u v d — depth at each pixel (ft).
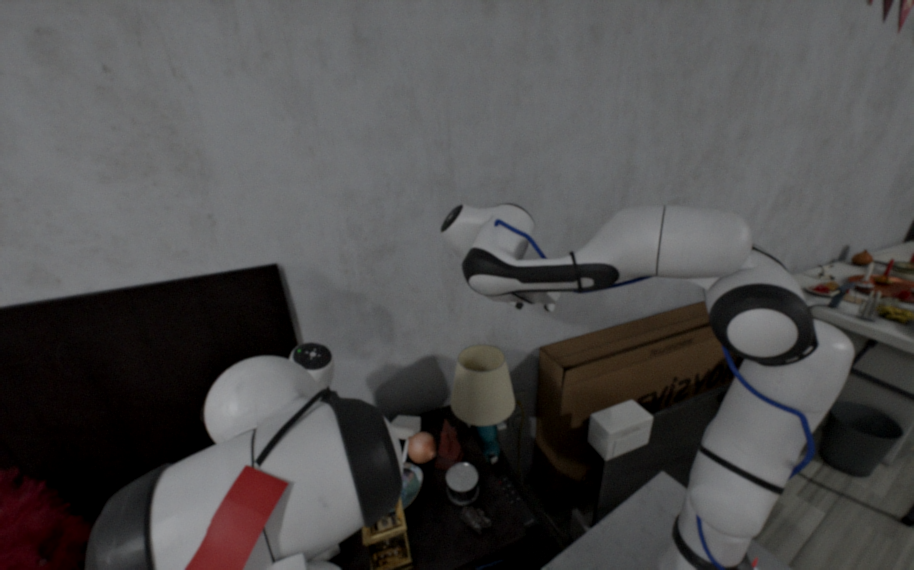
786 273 1.635
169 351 2.937
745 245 1.593
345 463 0.929
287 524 0.843
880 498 4.872
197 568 0.765
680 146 4.149
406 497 2.964
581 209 3.971
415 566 2.517
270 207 2.888
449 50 2.943
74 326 2.654
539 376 4.524
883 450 4.879
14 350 2.577
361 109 2.870
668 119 3.956
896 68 5.014
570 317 4.494
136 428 3.049
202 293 2.879
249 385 1.112
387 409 4.002
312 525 0.868
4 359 2.574
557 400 4.219
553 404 4.326
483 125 3.259
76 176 2.414
